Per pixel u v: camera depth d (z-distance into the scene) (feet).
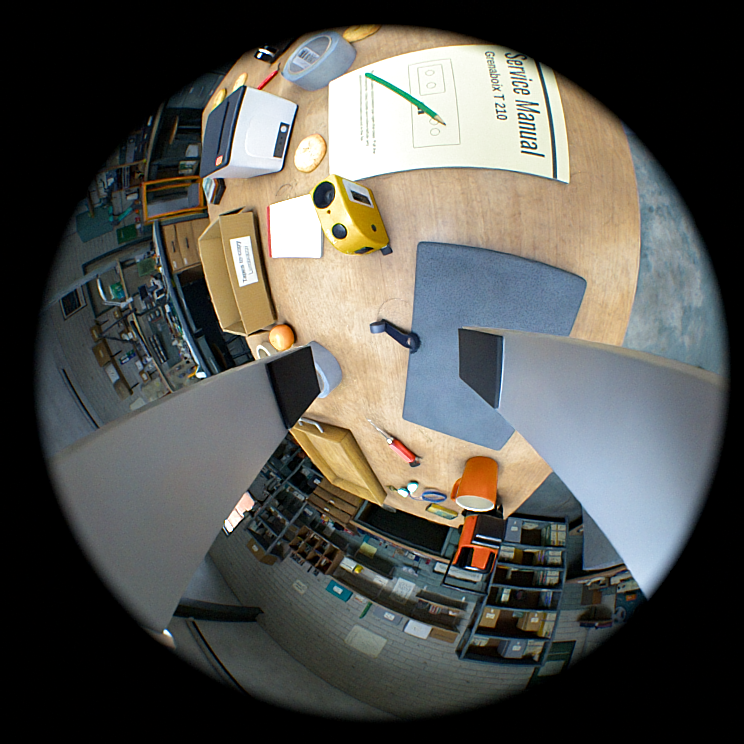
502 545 4.601
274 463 8.436
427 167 0.436
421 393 0.984
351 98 0.280
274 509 6.646
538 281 0.469
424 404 1.016
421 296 0.711
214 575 3.706
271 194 0.741
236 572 4.518
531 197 0.356
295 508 7.979
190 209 3.445
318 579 4.891
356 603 4.016
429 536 6.192
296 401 0.204
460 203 0.490
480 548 0.903
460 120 0.263
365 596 3.917
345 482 2.630
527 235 0.444
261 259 1.056
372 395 1.279
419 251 0.615
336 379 1.264
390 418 1.326
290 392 0.193
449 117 0.267
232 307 1.402
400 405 1.205
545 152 0.214
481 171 0.381
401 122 0.334
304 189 0.669
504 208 0.429
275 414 0.169
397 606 3.820
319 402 1.692
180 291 3.215
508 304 0.566
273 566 5.188
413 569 4.997
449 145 0.349
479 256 0.528
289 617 3.209
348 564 5.112
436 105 0.243
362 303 0.928
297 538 6.160
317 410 1.805
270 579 4.607
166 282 2.796
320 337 1.211
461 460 1.229
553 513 4.548
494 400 0.169
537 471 0.947
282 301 1.199
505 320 0.602
